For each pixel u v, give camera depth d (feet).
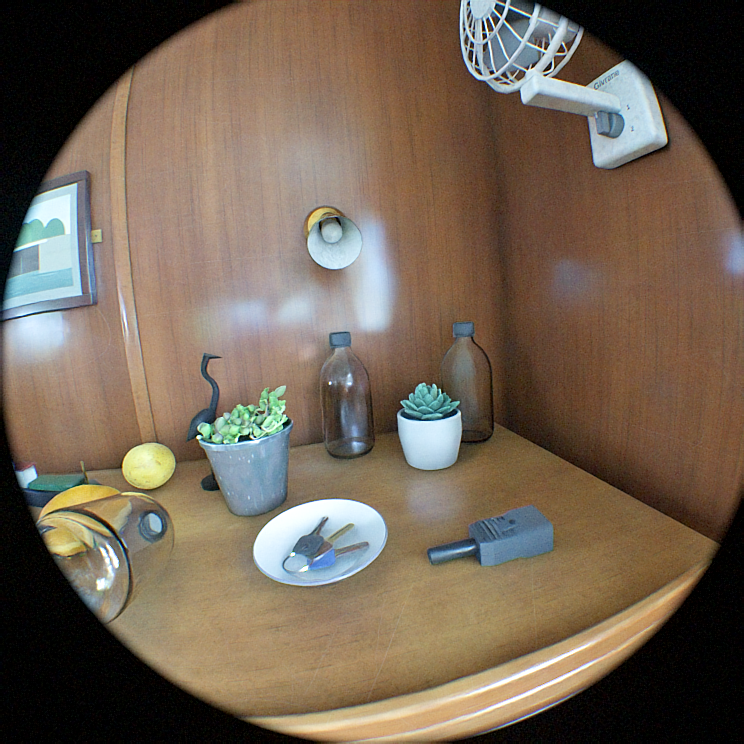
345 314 1.731
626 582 0.668
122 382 1.529
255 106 1.518
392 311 1.784
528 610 0.650
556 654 0.473
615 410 1.228
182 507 1.175
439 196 1.770
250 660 0.573
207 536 0.996
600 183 1.160
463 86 1.728
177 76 1.411
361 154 1.658
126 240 1.453
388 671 0.547
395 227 1.738
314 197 1.634
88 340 1.472
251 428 1.062
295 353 1.698
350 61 1.586
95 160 1.377
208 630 0.643
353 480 1.321
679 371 0.958
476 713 0.446
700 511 0.885
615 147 0.962
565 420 1.516
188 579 0.803
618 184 1.084
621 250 1.122
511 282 1.824
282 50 1.506
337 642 0.618
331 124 1.608
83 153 1.355
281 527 0.937
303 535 0.947
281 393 1.223
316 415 1.757
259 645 0.611
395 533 0.971
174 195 1.490
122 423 1.548
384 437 1.762
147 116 1.409
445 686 0.449
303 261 1.657
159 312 1.536
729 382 0.796
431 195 1.760
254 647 0.605
